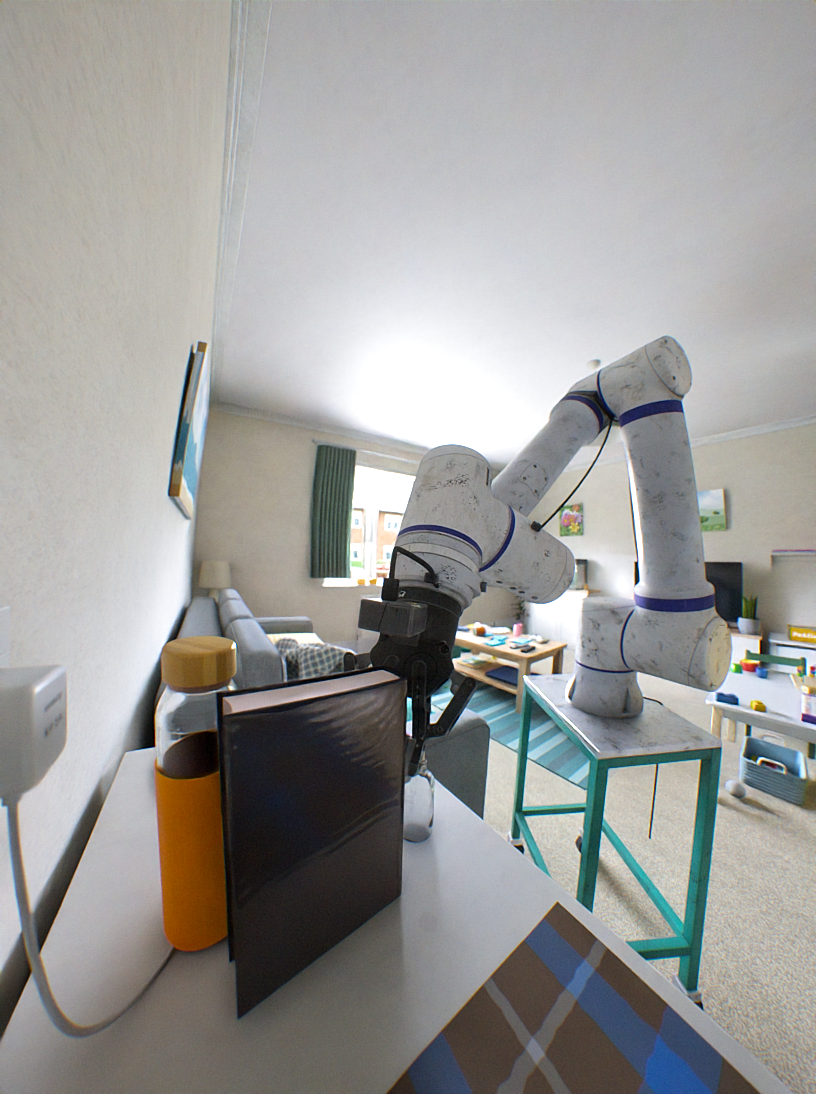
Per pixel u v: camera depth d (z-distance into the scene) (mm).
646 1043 133
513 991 160
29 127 136
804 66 531
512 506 553
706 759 540
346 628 3133
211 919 177
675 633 547
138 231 314
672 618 550
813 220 829
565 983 162
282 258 1167
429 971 172
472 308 1461
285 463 2856
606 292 1266
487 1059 131
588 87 619
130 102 230
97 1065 119
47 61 136
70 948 163
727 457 2591
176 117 345
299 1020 145
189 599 2108
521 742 933
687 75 575
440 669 280
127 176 257
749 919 656
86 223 210
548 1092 119
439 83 634
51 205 167
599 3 492
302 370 2063
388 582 250
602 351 1690
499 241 1078
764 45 513
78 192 191
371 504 3412
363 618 233
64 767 248
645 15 499
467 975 169
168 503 897
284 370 2052
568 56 570
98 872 215
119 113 217
